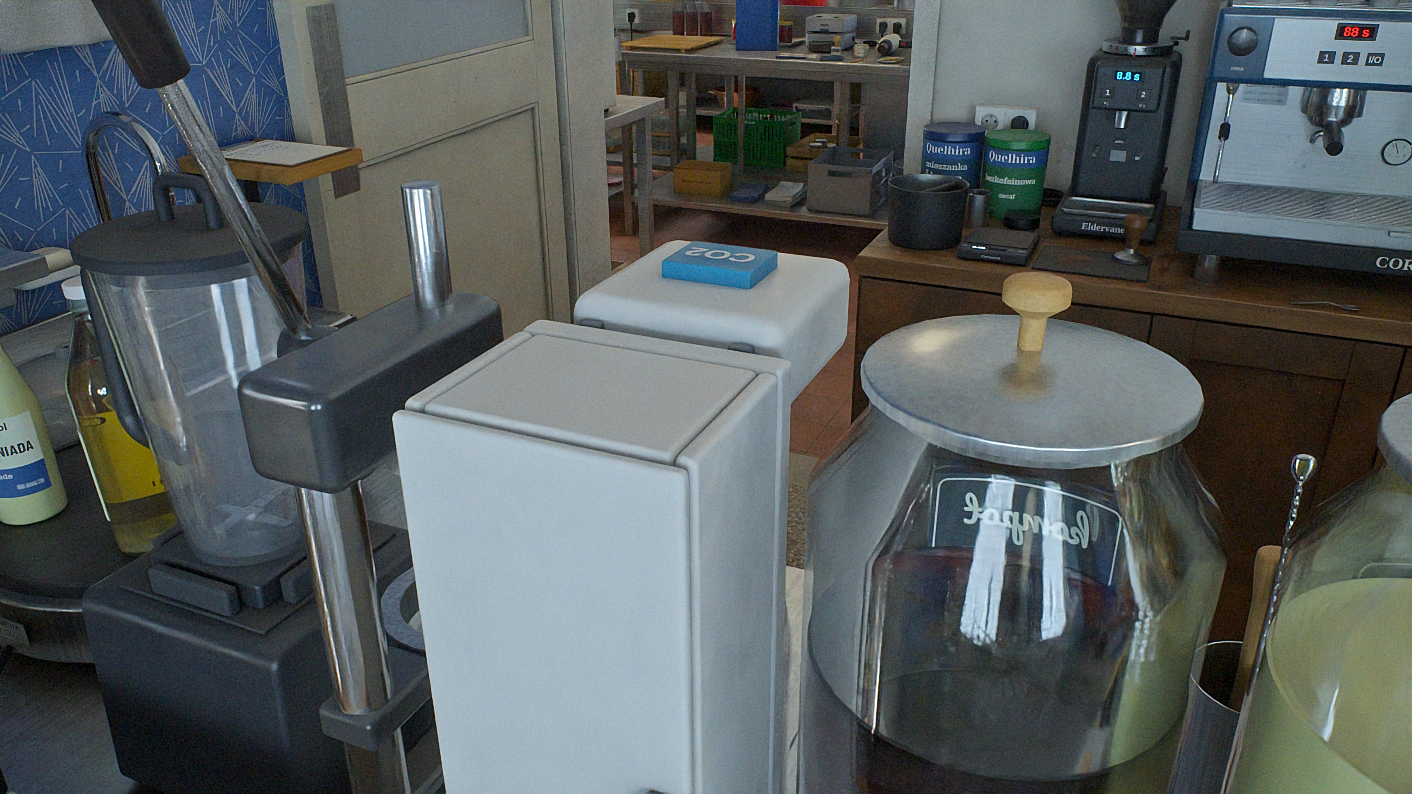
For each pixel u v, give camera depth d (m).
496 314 0.644
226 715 0.760
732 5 5.307
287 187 2.138
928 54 2.470
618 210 5.793
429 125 2.358
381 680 0.624
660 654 0.437
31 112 1.646
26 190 1.659
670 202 5.210
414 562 0.477
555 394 0.458
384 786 0.650
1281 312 1.812
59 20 1.566
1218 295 1.861
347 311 2.184
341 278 2.152
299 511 0.574
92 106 1.734
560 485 0.423
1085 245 2.128
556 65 2.872
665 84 8.133
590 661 0.455
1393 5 1.726
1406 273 1.755
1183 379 0.424
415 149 2.346
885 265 2.067
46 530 1.021
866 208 4.891
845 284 0.586
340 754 0.797
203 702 0.766
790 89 7.886
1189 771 0.784
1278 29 1.753
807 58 4.693
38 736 0.903
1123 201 2.195
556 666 0.465
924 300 2.065
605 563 0.430
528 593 0.455
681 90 7.854
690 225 5.522
